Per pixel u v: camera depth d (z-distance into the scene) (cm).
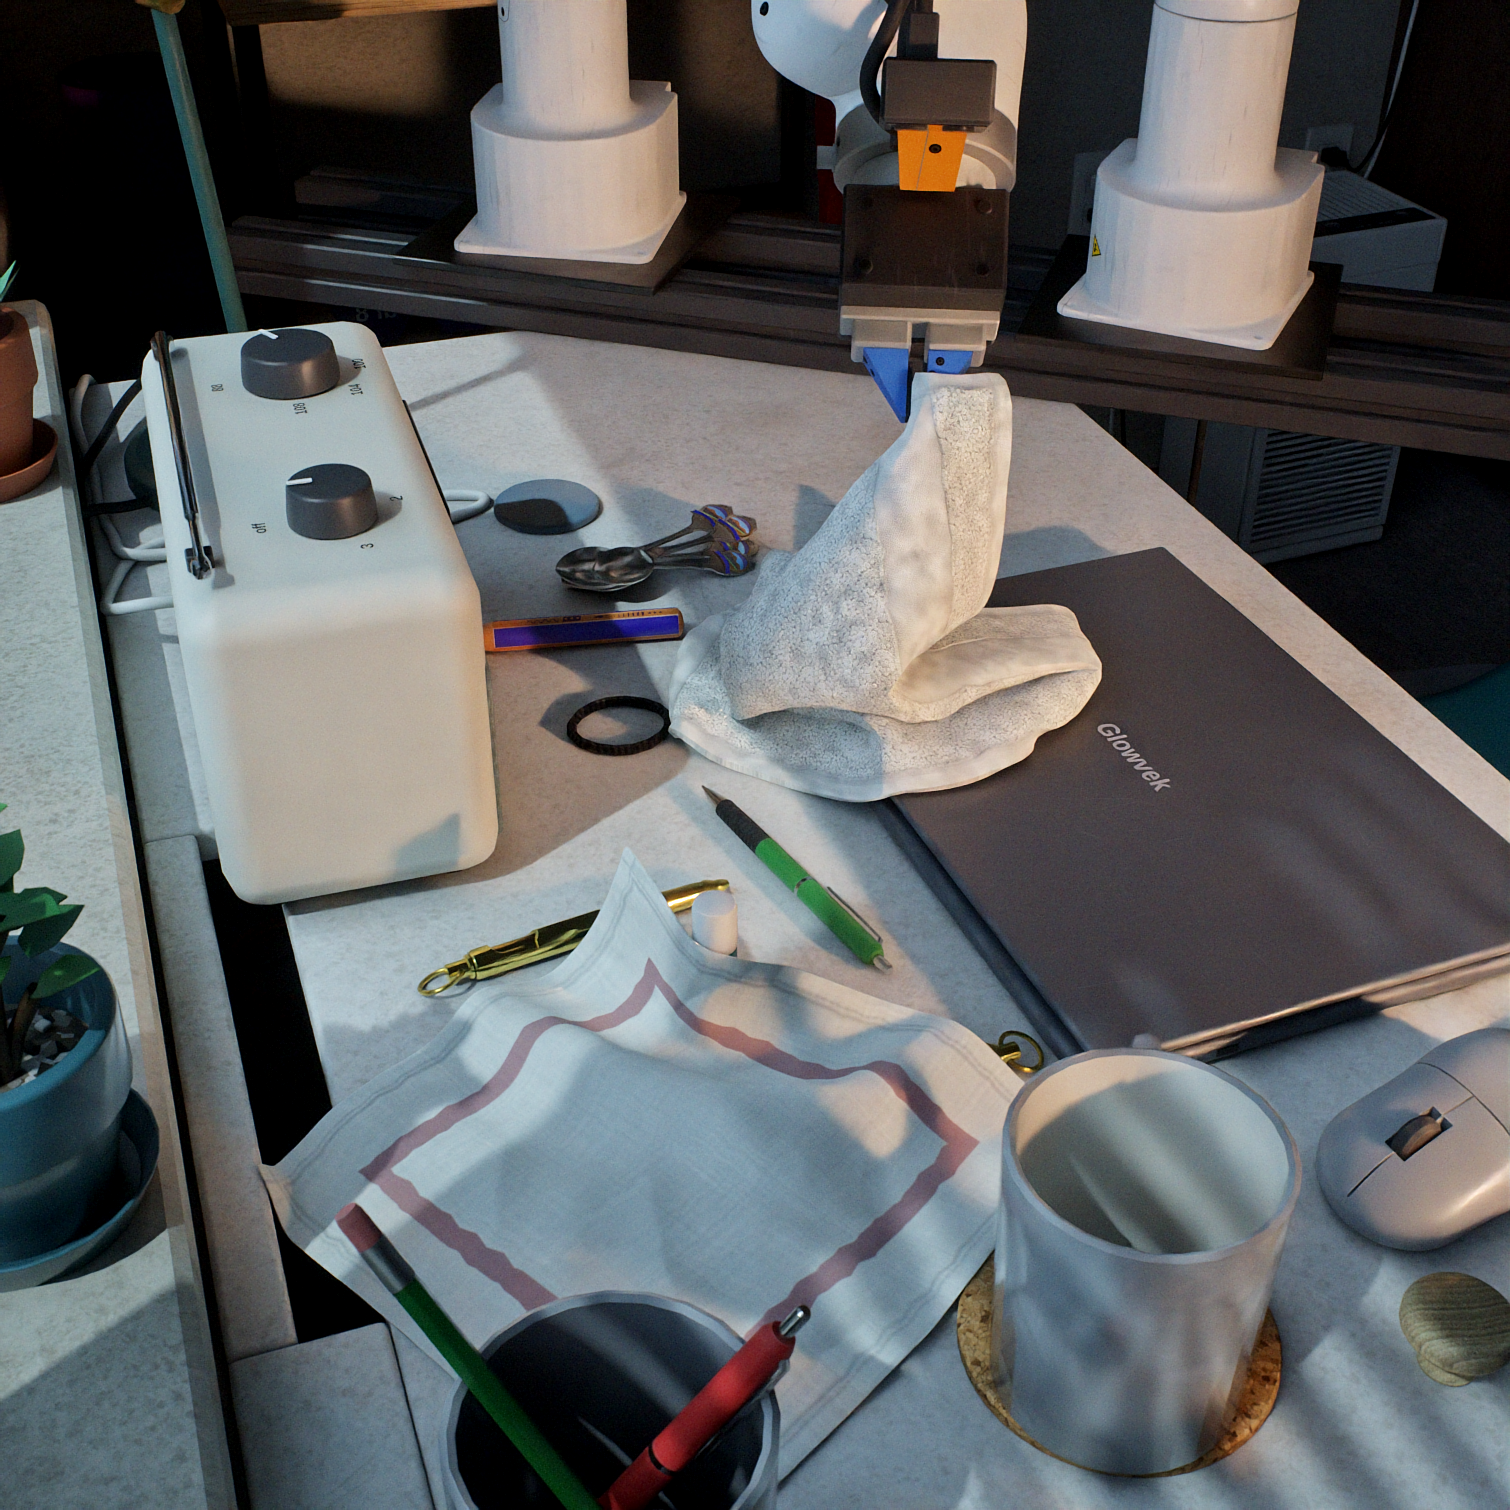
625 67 124.0
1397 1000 73.7
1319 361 113.0
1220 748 85.3
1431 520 265.2
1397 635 240.4
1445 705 140.3
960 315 81.7
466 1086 70.4
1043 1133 58.1
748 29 225.3
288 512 74.2
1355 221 233.7
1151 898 76.7
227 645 70.3
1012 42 82.7
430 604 72.0
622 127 123.7
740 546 102.9
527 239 125.4
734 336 123.3
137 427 115.4
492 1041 71.5
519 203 124.2
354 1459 57.9
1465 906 76.5
